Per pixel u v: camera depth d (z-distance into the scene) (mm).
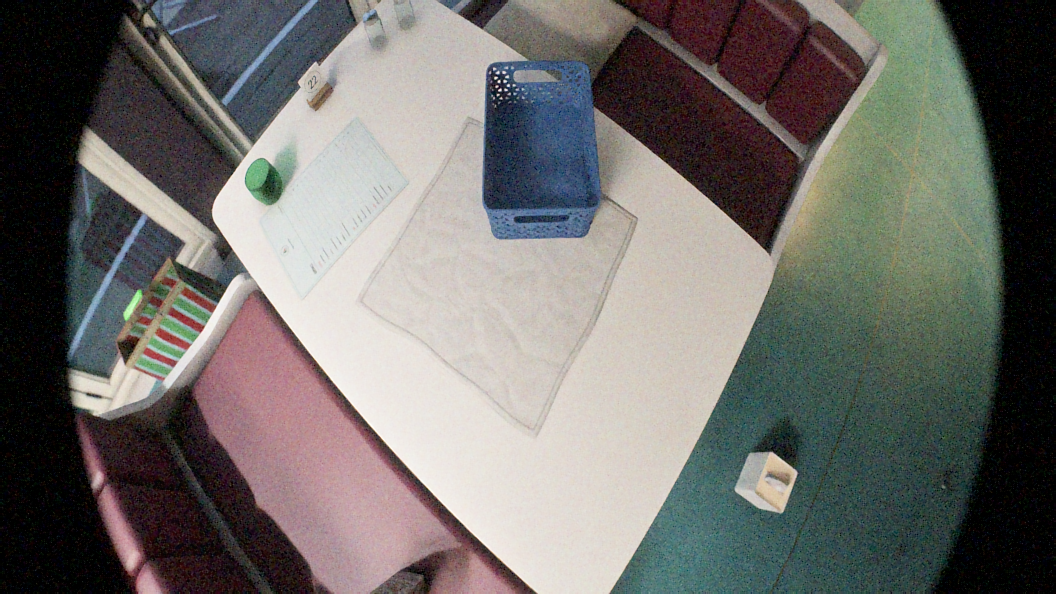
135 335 1232
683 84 1251
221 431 987
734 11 1032
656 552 1342
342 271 805
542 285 797
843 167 1720
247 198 849
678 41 1268
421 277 801
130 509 639
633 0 1263
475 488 709
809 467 1398
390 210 836
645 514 697
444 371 759
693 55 1298
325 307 787
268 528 929
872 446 1407
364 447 988
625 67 1263
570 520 696
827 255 1608
